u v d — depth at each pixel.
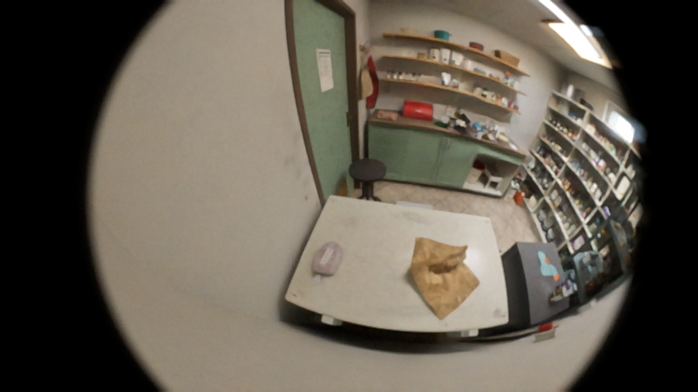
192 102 0.162
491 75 1.166
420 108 1.690
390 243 0.703
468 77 1.402
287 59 0.405
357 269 0.621
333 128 1.189
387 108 2.037
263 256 0.500
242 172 0.376
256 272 0.457
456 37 1.064
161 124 0.105
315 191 0.894
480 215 1.827
